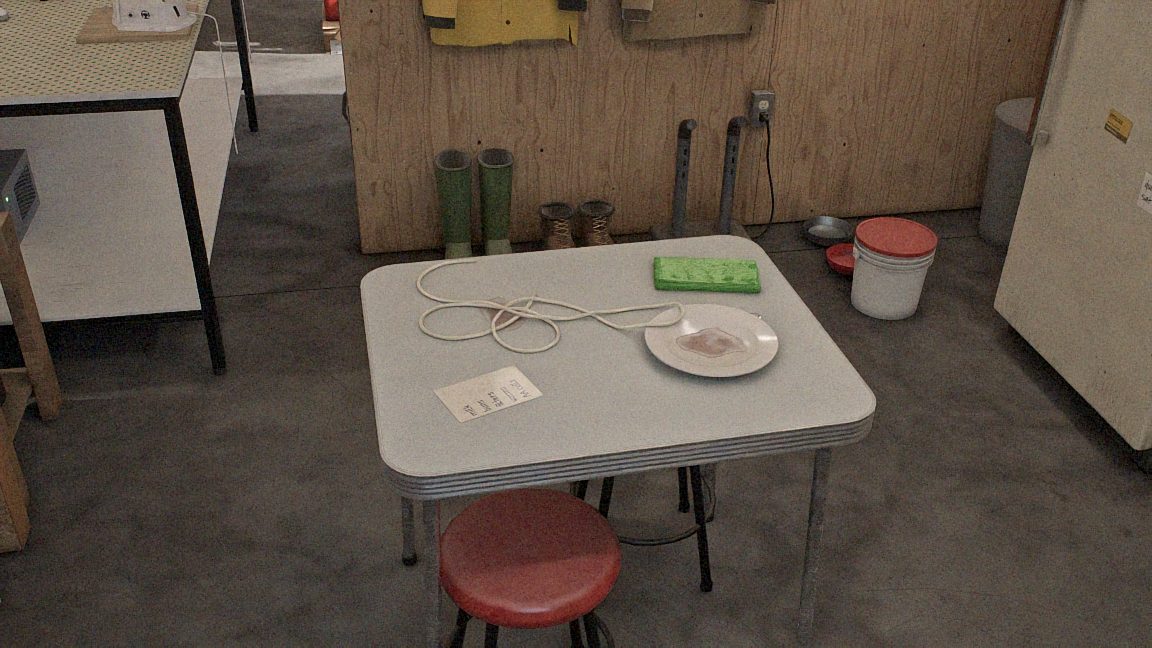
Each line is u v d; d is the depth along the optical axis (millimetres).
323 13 5693
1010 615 2413
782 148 3834
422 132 3542
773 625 2375
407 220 3695
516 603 1801
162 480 2735
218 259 3690
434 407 1768
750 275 2118
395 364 1869
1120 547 2602
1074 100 2862
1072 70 2860
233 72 5229
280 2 6213
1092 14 2763
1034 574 2521
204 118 4132
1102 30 2731
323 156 4424
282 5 6165
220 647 2293
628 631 2352
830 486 2768
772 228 3967
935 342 3345
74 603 2387
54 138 3944
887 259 3325
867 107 3816
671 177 3807
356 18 3312
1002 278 3266
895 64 3750
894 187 4011
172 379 3100
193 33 3035
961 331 3402
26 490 2637
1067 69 2879
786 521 2655
